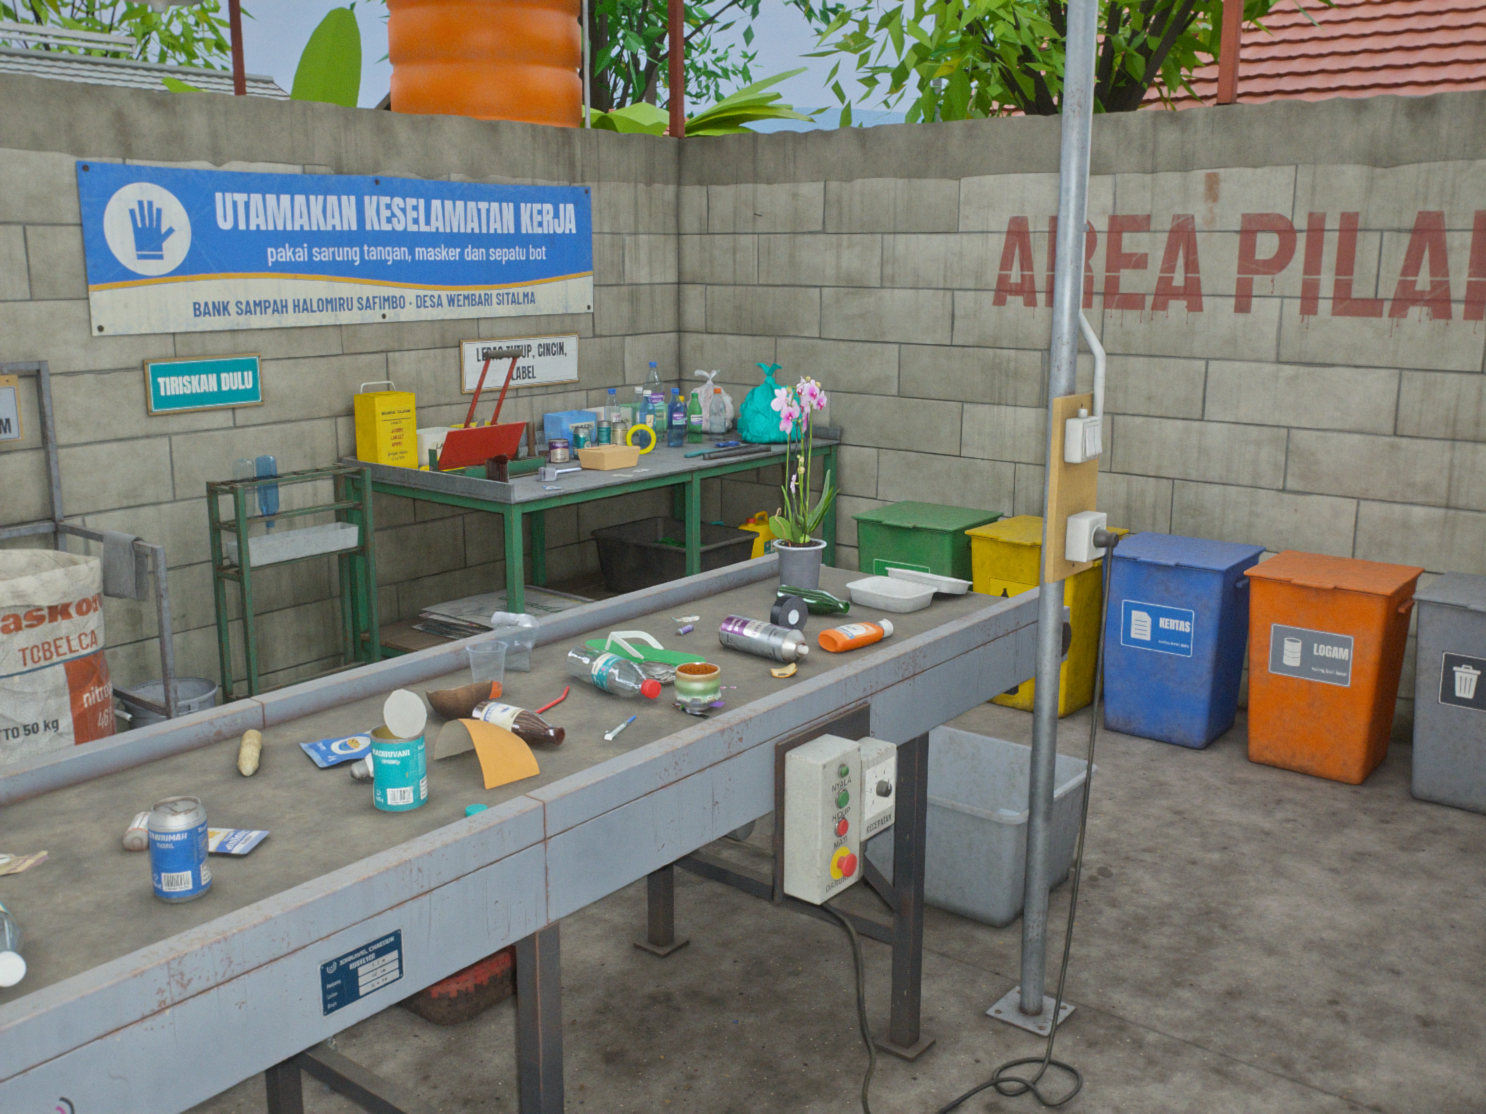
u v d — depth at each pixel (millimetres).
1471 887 3492
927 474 5485
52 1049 1355
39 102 3901
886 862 3437
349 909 1618
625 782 1976
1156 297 4792
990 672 2825
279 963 1551
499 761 2023
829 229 5583
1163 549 4515
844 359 5641
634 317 5919
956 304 5282
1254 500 4698
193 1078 1484
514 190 5289
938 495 5470
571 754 2141
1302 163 4430
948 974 3065
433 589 5252
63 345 4044
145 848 1795
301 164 4578
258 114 4430
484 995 2894
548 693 2433
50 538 4088
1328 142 4371
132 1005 1416
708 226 5965
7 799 1944
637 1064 2724
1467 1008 2934
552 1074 1936
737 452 5239
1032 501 5217
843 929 3267
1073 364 2613
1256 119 4494
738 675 2539
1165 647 4434
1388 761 4350
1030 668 2970
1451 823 3881
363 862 1667
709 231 5967
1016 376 5176
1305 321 4502
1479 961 3128
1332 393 4486
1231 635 4457
